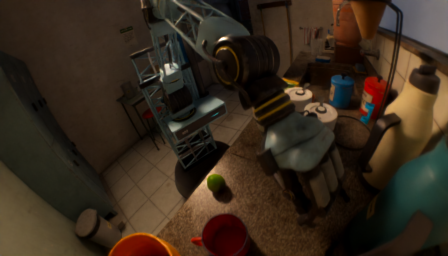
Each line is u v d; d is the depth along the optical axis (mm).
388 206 108
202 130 1267
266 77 211
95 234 753
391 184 119
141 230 1057
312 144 161
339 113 499
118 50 1733
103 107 1726
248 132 537
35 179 562
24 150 503
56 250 391
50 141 727
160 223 1108
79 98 1427
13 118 429
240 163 434
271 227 270
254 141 495
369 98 406
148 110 1950
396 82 349
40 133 615
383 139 203
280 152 178
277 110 193
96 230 770
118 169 1771
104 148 1803
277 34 2109
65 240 530
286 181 234
